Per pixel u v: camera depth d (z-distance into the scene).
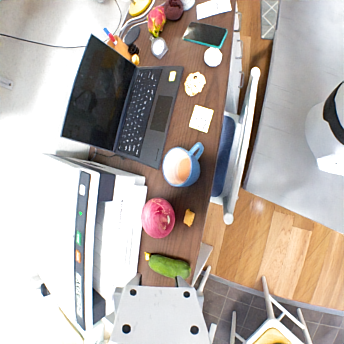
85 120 0.457
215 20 0.457
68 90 0.526
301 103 0.352
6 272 0.354
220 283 1.077
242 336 0.956
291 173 0.357
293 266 0.876
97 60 0.436
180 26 0.512
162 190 0.492
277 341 0.505
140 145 0.522
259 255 0.985
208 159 0.441
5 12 0.241
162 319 0.092
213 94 0.446
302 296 0.818
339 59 0.298
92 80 0.442
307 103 0.344
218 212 1.131
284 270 0.900
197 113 0.462
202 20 0.477
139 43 0.589
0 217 0.344
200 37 0.465
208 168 0.439
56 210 0.337
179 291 0.122
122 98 0.546
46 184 0.372
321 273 0.781
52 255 0.345
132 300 0.105
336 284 0.718
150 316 0.093
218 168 0.695
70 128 0.423
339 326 0.652
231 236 1.079
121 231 0.411
